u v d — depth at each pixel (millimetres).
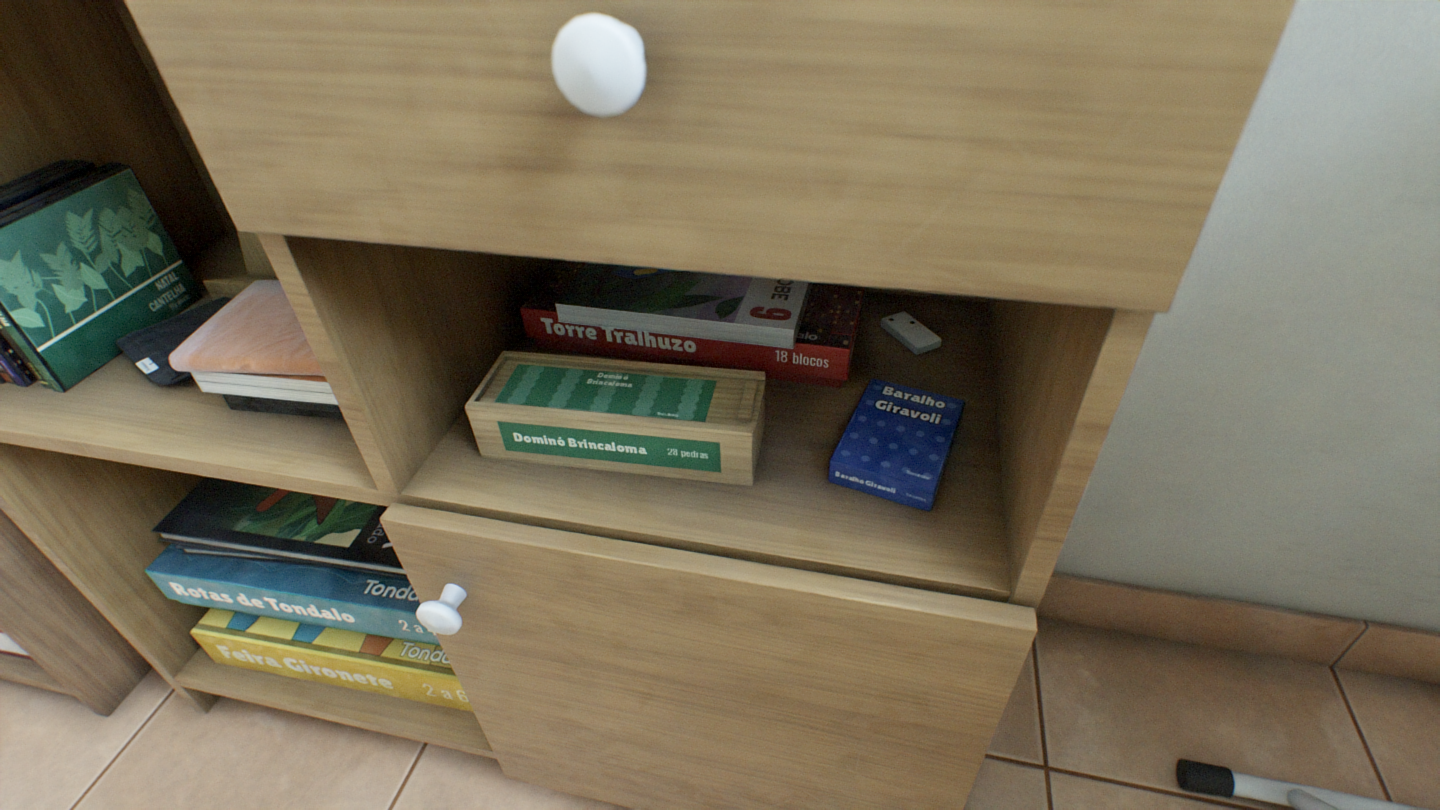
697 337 537
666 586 442
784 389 549
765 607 433
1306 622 796
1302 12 475
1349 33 477
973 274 273
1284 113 513
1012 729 786
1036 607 404
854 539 437
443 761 777
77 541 665
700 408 468
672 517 455
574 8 245
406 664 718
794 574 424
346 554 658
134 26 650
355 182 309
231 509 705
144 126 679
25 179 581
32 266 539
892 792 543
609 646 502
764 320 523
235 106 298
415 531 466
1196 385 658
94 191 575
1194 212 242
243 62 285
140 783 769
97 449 527
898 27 227
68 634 772
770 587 420
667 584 441
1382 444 654
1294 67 495
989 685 432
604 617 480
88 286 579
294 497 714
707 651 478
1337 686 812
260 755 788
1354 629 787
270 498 714
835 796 568
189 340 515
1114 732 780
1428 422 631
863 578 426
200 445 520
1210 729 780
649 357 577
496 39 257
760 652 465
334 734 803
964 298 636
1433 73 480
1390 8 464
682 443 459
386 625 663
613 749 605
